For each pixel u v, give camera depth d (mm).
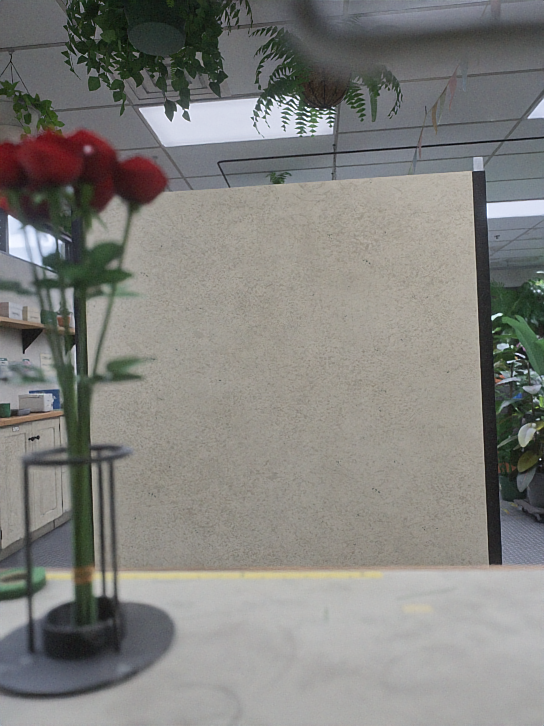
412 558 1628
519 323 4402
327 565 1651
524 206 5547
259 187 1679
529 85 3138
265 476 1670
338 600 553
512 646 450
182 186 4594
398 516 1633
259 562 1670
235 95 3117
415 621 501
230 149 3873
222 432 1683
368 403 1644
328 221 1659
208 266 1691
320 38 121
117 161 464
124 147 3770
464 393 1619
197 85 2958
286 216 1671
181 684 413
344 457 1649
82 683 409
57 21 2418
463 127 3661
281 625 503
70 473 479
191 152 3899
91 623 476
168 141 3680
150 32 1869
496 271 9016
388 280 1641
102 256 422
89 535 480
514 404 4732
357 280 1650
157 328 1704
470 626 487
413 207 1636
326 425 1655
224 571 647
